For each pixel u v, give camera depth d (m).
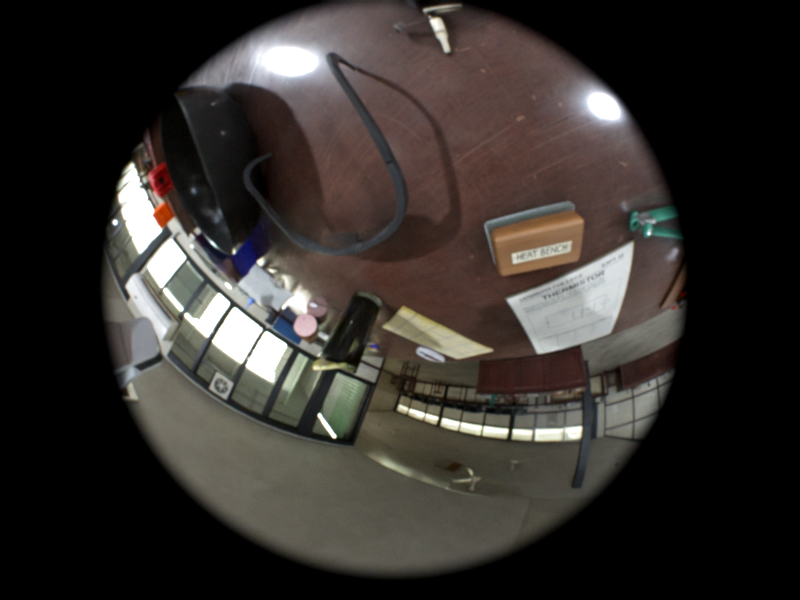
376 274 0.251
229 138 0.064
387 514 0.581
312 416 1.756
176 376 0.548
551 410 2.750
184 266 1.138
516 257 0.113
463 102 0.059
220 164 0.071
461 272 0.192
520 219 0.105
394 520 0.497
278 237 0.255
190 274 1.223
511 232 0.103
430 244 0.176
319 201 0.170
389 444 3.605
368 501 0.746
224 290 1.485
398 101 0.070
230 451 0.476
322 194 0.161
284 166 0.135
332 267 0.276
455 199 0.126
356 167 0.127
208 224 0.196
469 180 0.108
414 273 0.222
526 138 0.060
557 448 1.505
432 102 0.066
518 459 1.870
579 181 0.057
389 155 0.075
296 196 0.171
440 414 5.942
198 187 0.143
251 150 0.103
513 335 0.263
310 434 1.594
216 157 0.062
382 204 0.154
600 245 0.077
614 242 0.062
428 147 0.097
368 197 0.151
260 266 0.409
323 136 0.103
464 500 0.852
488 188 0.106
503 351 0.332
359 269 0.255
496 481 1.077
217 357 1.661
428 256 0.190
